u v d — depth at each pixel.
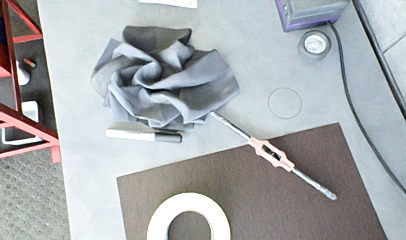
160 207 0.541
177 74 0.613
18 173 1.485
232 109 0.644
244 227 0.581
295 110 0.646
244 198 0.595
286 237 0.578
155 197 0.592
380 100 0.655
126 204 0.588
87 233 0.575
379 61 0.694
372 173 0.614
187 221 0.582
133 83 0.624
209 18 0.701
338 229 0.584
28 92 1.424
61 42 0.677
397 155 0.624
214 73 0.645
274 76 0.666
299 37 0.692
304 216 0.588
